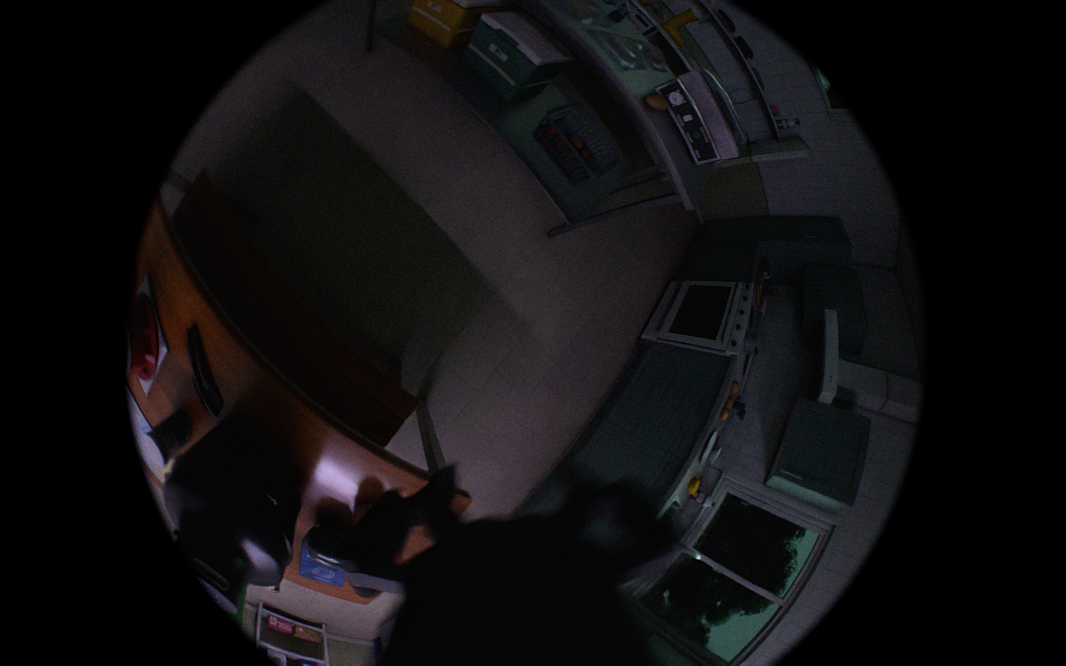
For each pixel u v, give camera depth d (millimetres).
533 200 1259
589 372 1728
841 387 664
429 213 1001
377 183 832
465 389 1271
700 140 480
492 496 1498
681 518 1214
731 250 1760
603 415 1787
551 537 66
